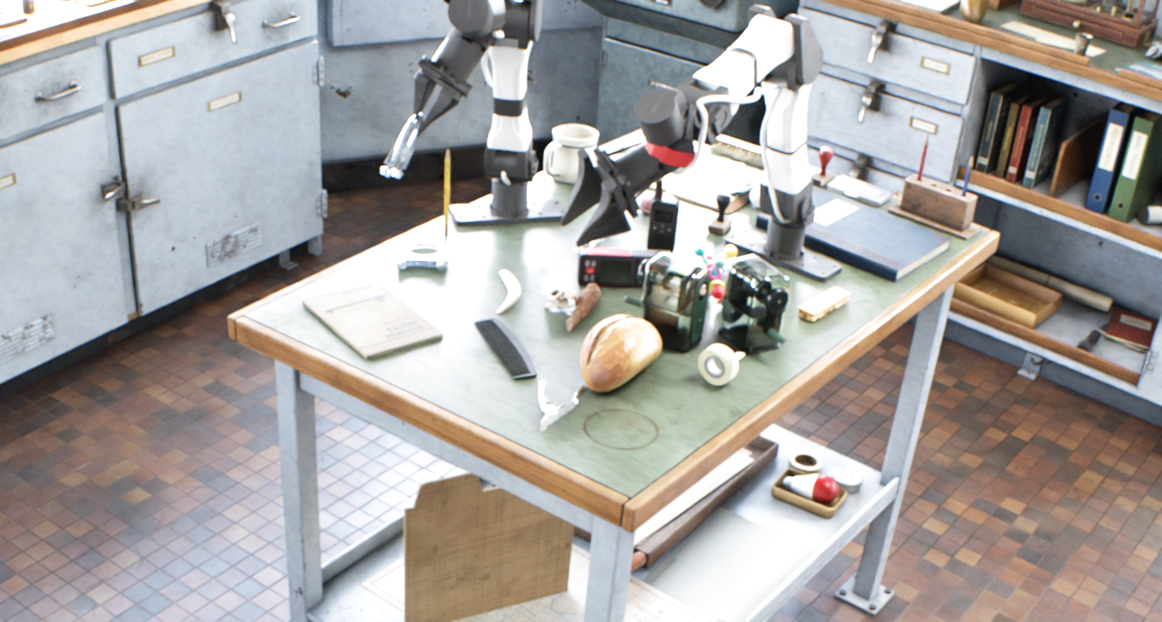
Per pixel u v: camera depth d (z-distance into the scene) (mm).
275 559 3059
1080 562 3131
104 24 3190
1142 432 3585
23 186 3235
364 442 3415
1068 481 3387
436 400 1942
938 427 3554
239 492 3246
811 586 3034
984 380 3754
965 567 3102
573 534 2659
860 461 3417
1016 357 3810
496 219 2383
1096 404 3685
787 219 2248
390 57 4342
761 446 2887
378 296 2162
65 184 3330
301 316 2120
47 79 3143
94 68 3232
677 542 2641
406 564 2333
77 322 3564
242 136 3708
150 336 3803
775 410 1976
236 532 3130
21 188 3234
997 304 3811
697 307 2023
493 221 2384
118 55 3267
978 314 3785
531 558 2441
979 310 3778
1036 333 3693
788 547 2647
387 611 2475
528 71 4524
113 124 3377
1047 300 3892
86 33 3163
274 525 3152
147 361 3698
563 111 4659
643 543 2630
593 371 1943
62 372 3652
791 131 2110
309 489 2322
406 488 3272
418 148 4578
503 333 2084
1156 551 3174
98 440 3404
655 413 1932
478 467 2002
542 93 4592
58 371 3656
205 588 2978
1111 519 3268
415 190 4589
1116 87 3198
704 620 2410
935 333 2565
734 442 1910
